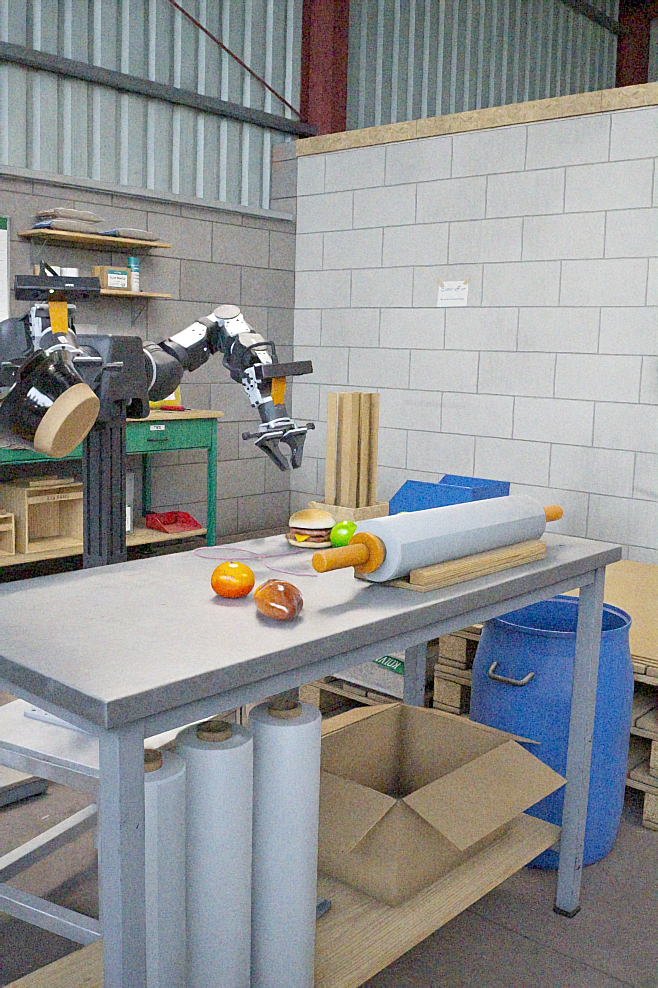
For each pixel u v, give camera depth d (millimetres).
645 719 2512
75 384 1266
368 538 1538
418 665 2324
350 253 6164
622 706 2264
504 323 5457
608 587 3293
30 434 1250
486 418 5594
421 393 5888
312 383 6483
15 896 1868
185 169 6077
